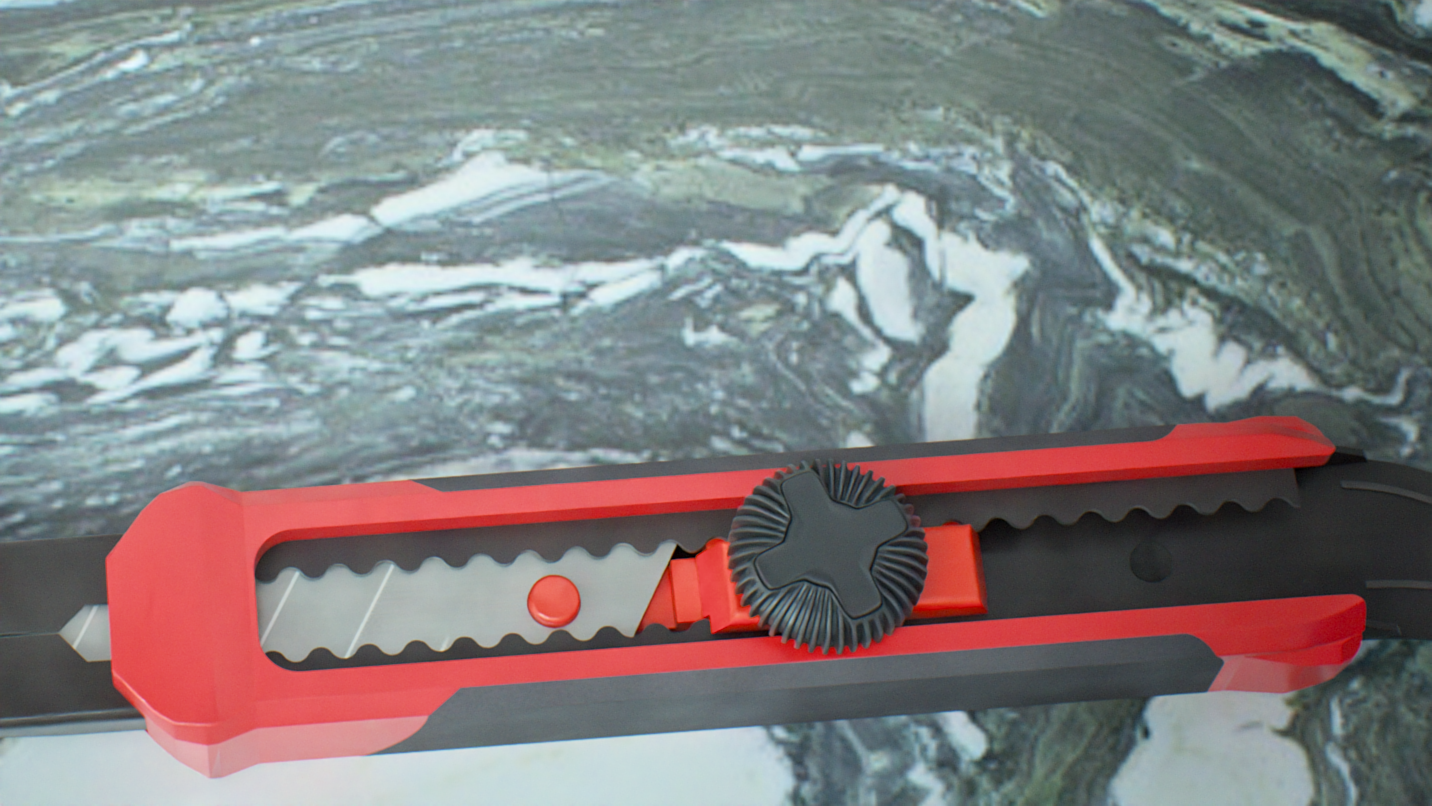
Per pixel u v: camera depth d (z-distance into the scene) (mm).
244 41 490
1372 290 479
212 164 483
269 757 449
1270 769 454
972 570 447
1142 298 478
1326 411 473
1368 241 482
